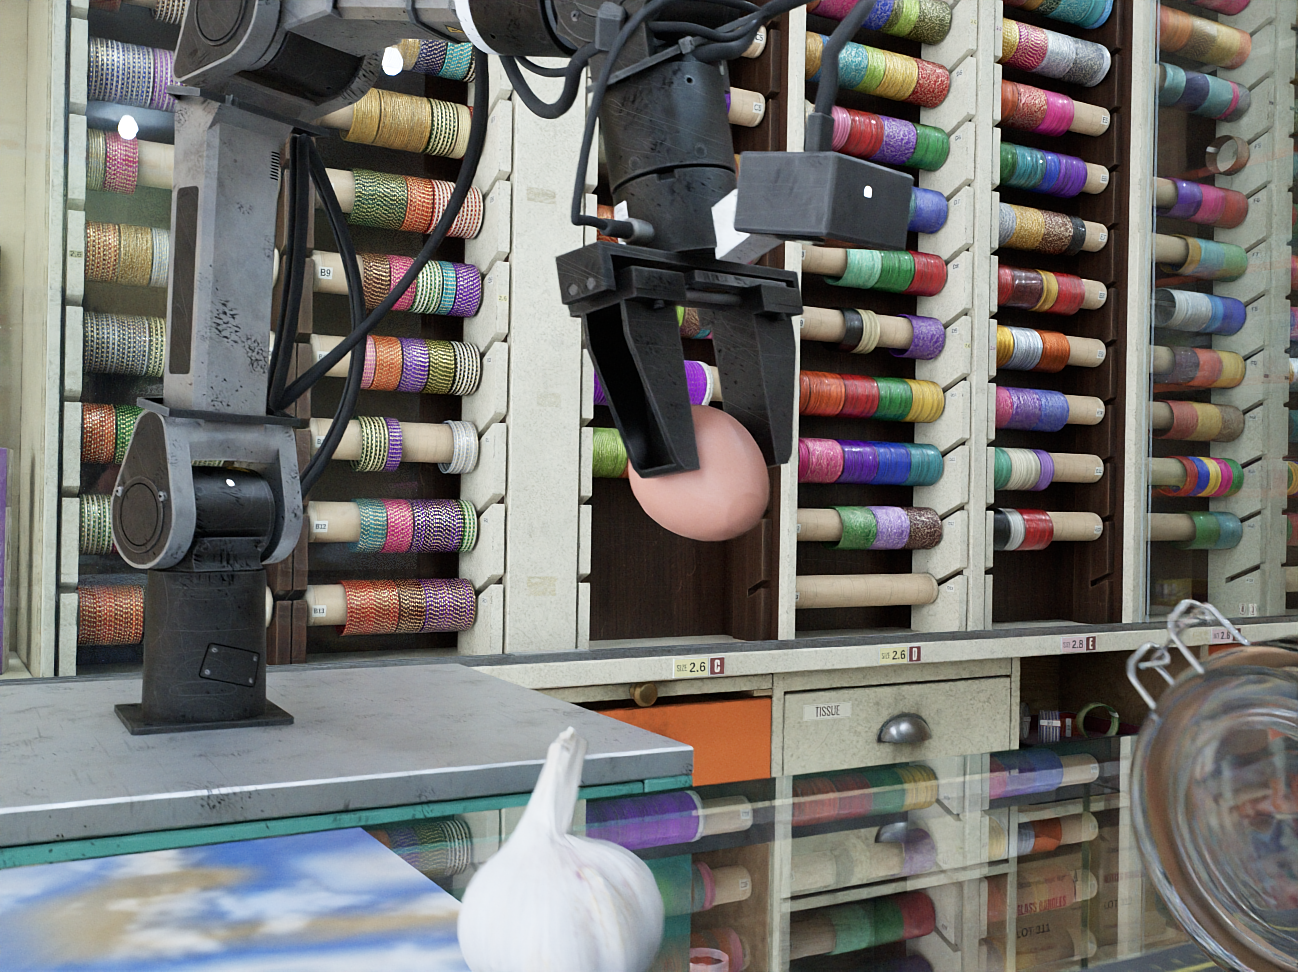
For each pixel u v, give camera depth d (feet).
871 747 6.044
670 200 1.817
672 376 1.769
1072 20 6.994
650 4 1.766
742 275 1.956
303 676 3.123
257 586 2.487
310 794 1.997
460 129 5.101
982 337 6.377
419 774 2.081
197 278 2.409
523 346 5.112
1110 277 7.047
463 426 5.155
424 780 2.086
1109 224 7.060
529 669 4.997
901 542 6.307
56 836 1.825
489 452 5.102
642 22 1.814
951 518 6.381
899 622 6.776
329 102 2.490
